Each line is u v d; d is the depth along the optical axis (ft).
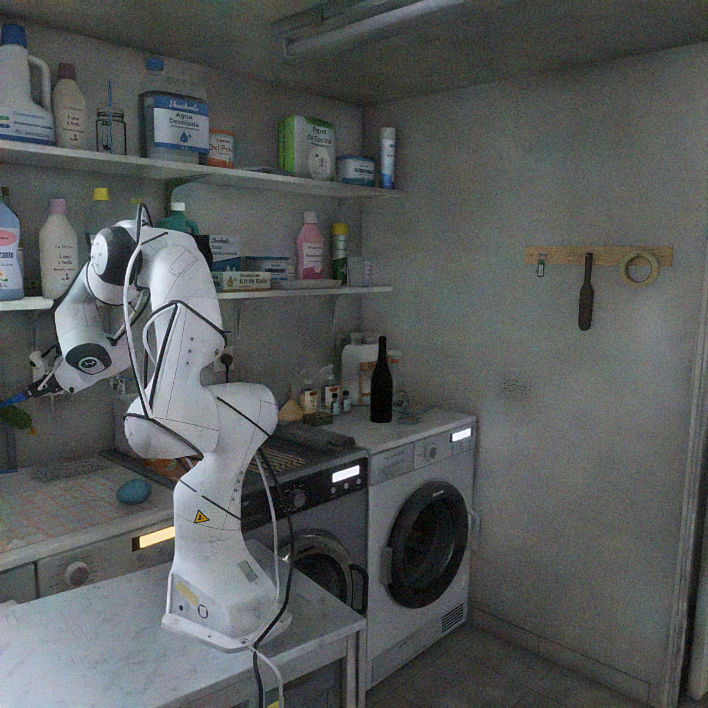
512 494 7.803
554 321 7.213
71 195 6.082
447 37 5.936
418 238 8.389
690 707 6.843
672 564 6.585
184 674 3.064
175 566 3.496
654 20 5.410
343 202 8.602
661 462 6.564
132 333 6.694
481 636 8.123
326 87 7.775
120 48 6.262
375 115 8.675
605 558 7.073
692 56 5.998
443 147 7.987
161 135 5.858
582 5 5.122
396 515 7.065
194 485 3.441
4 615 3.533
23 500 5.036
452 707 6.822
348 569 6.293
